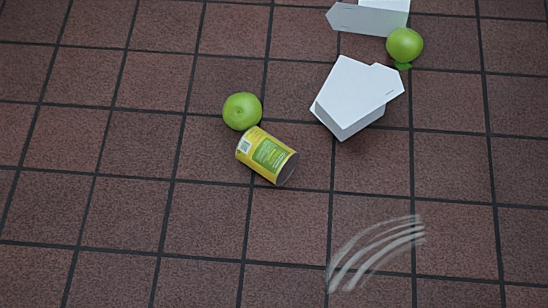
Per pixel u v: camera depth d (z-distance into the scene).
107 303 1.199
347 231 1.262
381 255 1.237
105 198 1.304
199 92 1.427
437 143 1.355
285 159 1.254
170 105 1.411
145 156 1.350
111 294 1.207
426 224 1.267
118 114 1.401
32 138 1.375
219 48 1.485
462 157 1.338
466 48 1.475
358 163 1.335
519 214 1.274
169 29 1.514
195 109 1.405
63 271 1.230
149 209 1.291
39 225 1.277
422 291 1.202
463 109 1.395
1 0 1.566
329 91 1.316
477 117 1.385
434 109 1.396
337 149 1.352
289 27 1.513
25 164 1.344
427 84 1.429
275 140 1.284
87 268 1.233
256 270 1.226
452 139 1.359
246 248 1.251
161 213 1.286
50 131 1.383
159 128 1.383
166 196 1.304
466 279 1.215
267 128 1.379
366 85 1.322
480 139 1.358
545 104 1.399
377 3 1.426
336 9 1.449
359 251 1.241
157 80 1.444
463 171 1.322
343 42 1.489
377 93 1.312
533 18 1.516
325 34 1.501
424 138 1.361
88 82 1.444
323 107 1.297
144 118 1.395
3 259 1.244
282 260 1.235
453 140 1.358
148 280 1.219
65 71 1.459
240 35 1.503
